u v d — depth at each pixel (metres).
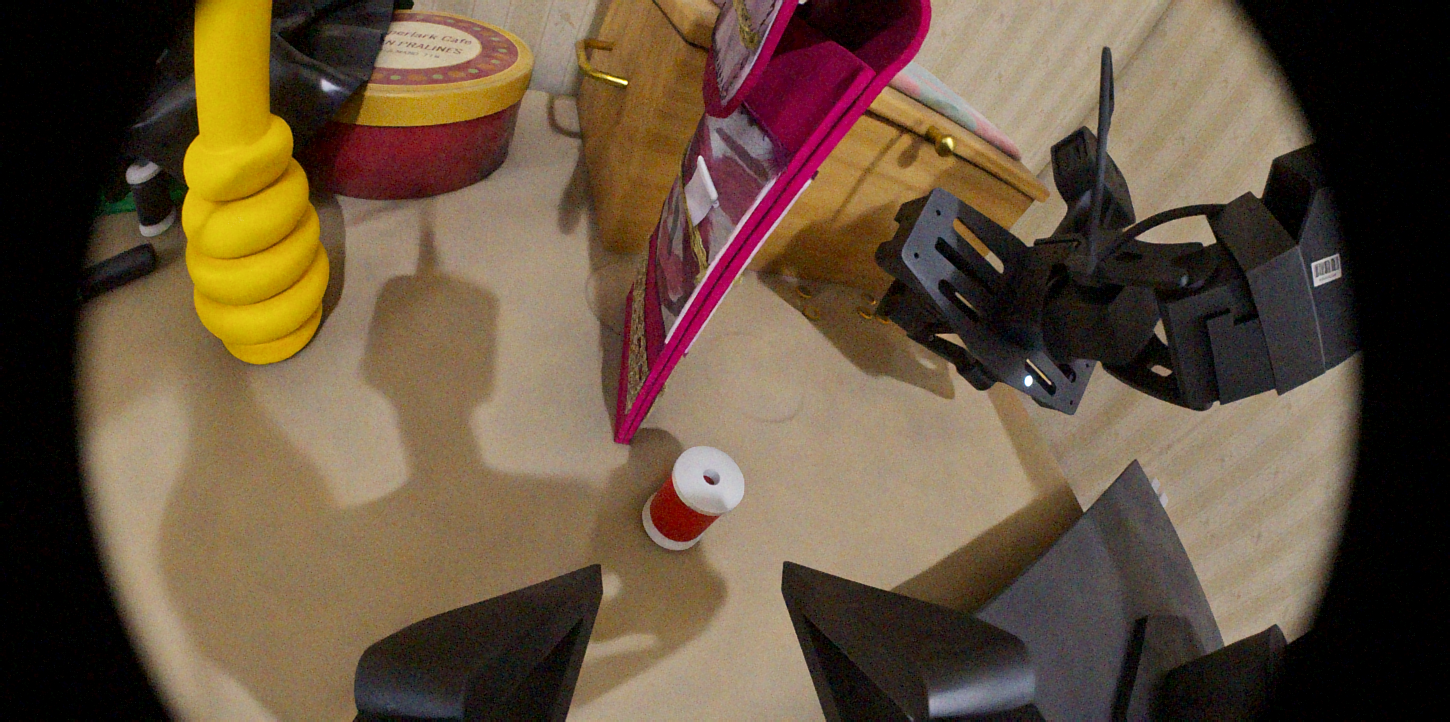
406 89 0.192
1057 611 0.202
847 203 0.298
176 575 0.096
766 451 0.239
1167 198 0.533
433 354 0.195
